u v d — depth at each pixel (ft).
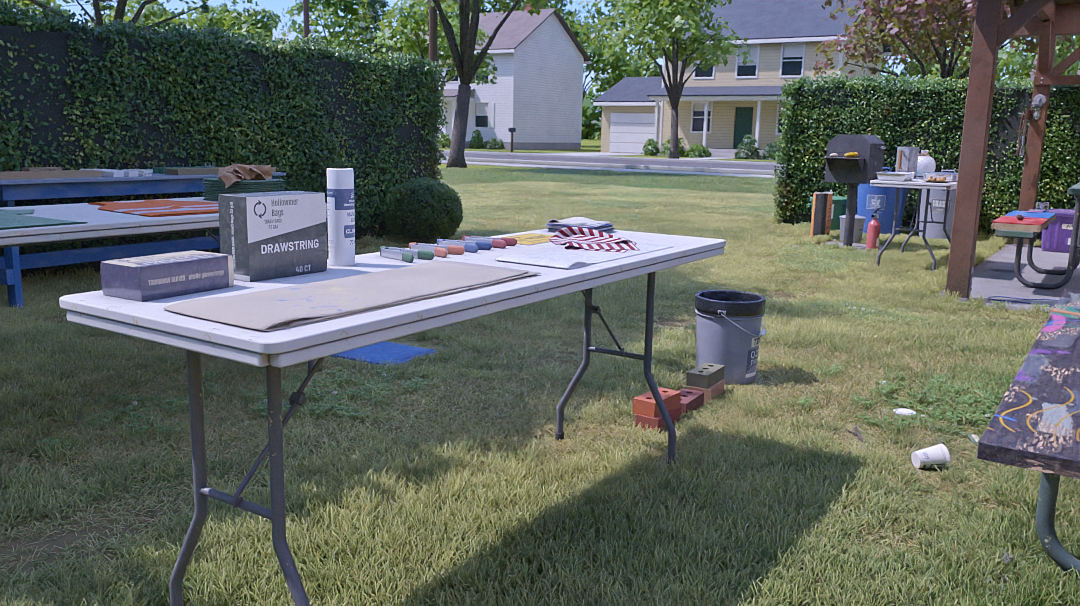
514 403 11.449
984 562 7.336
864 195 32.453
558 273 6.896
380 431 10.389
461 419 10.789
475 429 10.511
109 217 10.217
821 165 35.006
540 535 7.573
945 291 19.924
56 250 19.320
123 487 8.579
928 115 32.800
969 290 19.737
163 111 21.241
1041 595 6.696
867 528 8.118
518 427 10.539
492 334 15.460
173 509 8.176
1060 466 5.884
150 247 20.492
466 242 8.175
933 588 6.814
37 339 13.908
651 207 42.186
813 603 6.540
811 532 7.858
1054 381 7.738
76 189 17.079
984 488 9.200
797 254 26.213
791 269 23.236
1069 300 11.746
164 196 21.504
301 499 8.270
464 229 30.761
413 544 7.337
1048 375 7.933
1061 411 6.877
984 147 19.099
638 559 7.170
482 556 7.249
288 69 24.077
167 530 7.674
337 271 6.754
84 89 19.620
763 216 38.874
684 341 14.859
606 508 8.054
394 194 26.217
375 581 6.631
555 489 8.645
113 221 9.814
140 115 20.772
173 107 21.445
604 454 9.606
